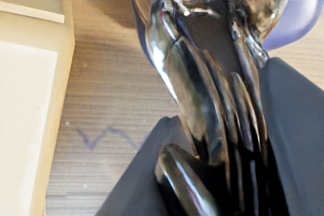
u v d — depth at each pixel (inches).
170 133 2.90
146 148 2.80
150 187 2.39
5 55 4.49
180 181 2.31
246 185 2.60
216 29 3.56
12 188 5.09
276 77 2.65
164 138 2.87
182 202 2.29
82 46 8.42
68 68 4.73
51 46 4.53
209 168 2.49
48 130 4.89
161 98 9.06
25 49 4.50
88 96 8.83
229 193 2.49
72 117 8.95
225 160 2.62
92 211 9.88
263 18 4.18
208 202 2.27
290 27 7.65
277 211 2.72
